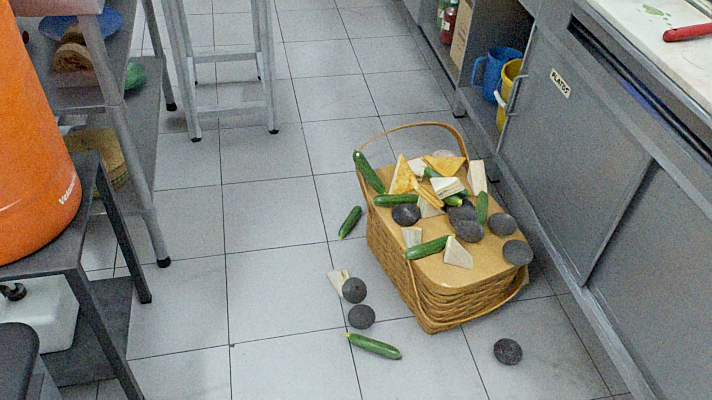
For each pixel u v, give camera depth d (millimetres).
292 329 1571
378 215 1564
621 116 1294
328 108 2340
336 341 1551
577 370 1527
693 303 1187
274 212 1893
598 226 1439
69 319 1349
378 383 1468
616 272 1428
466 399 1450
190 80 1976
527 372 1514
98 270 1684
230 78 2463
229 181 1990
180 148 2106
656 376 1327
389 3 3071
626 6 1041
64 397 1403
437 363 1519
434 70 2599
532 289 1716
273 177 2018
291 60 2597
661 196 1242
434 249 1432
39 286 1313
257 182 1994
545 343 1582
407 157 2138
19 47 889
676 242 1214
